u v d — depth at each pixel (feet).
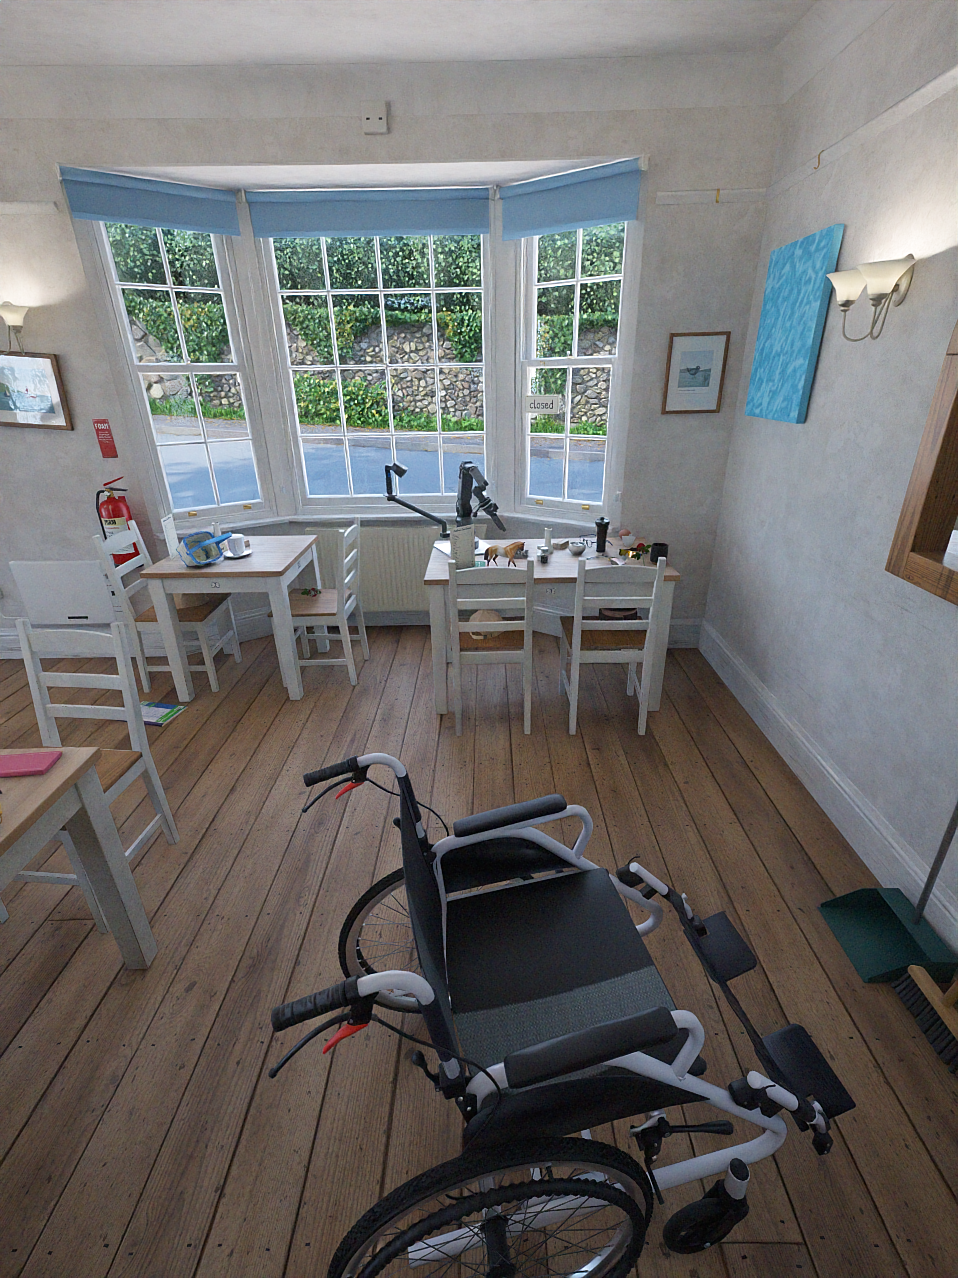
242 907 6.564
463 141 8.988
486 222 10.468
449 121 8.893
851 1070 4.975
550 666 11.732
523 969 4.014
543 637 13.012
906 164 6.293
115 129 8.955
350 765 3.972
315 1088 4.908
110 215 9.505
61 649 6.543
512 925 4.334
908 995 5.400
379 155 9.058
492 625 8.781
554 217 9.954
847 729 7.376
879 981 5.653
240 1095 4.878
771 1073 4.242
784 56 8.314
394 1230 4.109
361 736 9.589
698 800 8.034
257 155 9.066
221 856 7.261
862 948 5.968
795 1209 4.186
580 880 4.672
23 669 12.041
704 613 12.126
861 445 7.030
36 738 9.730
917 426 6.132
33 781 4.697
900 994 5.483
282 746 9.373
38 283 9.765
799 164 8.375
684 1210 3.820
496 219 10.573
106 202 9.438
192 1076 5.019
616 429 10.773
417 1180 2.935
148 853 7.341
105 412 10.563
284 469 12.339
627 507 11.234
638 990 3.825
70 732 9.872
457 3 7.025
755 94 8.757
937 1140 4.543
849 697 7.324
